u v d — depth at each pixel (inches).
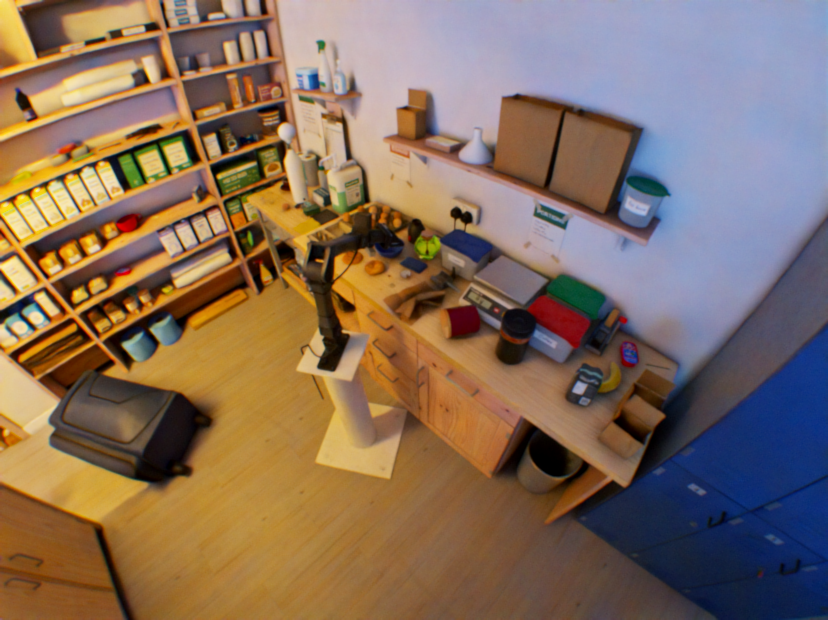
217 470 64.58
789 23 20.74
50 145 51.14
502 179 44.40
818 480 23.23
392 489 65.32
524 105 38.16
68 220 54.87
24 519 34.05
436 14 44.01
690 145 32.70
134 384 64.04
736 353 34.21
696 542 38.86
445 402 59.08
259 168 89.43
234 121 80.69
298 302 103.19
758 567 32.48
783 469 25.47
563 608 49.54
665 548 44.43
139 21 52.63
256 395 78.97
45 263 54.49
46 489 54.17
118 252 72.71
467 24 42.06
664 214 38.73
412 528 59.92
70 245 58.15
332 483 65.34
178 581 47.89
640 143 36.42
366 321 63.82
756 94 25.75
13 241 47.57
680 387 48.92
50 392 63.68
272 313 99.32
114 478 59.43
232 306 99.64
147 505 56.81
